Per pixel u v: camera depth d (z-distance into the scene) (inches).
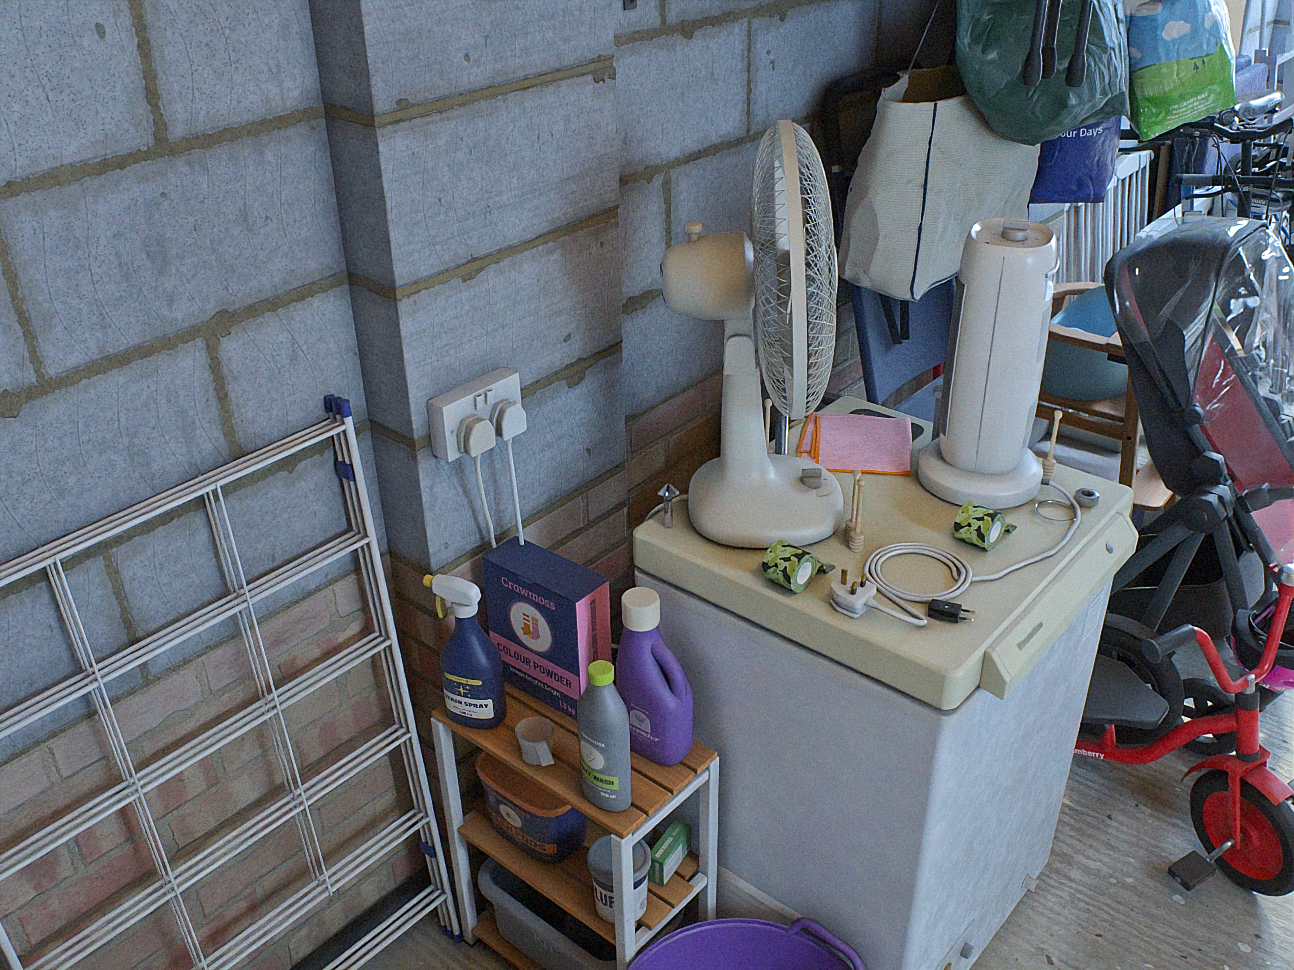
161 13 51.38
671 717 66.60
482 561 71.44
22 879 60.10
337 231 62.35
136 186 53.15
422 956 82.91
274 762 71.15
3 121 47.83
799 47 88.25
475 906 85.47
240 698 67.54
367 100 56.70
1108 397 113.90
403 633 75.89
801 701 64.17
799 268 54.56
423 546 69.82
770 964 72.54
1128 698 86.64
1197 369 86.82
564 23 64.08
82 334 53.48
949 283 107.70
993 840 72.08
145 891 64.16
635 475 89.98
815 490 67.91
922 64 102.80
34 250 50.56
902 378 106.32
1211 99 96.68
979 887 73.33
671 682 66.15
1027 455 70.35
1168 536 90.14
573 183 68.69
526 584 69.53
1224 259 84.23
